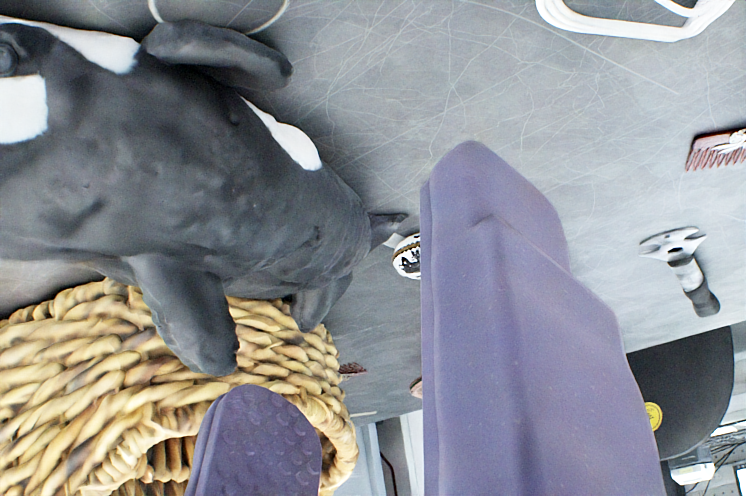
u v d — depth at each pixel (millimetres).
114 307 640
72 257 388
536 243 130
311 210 468
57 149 347
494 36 435
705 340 2117
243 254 440
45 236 365
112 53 358
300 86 452
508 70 471
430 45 435
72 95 344
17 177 342
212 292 439
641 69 489
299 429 177
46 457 638
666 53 474
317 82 451
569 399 93
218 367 440
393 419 4434
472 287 106
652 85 510
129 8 359
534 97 505
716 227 790
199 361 432
